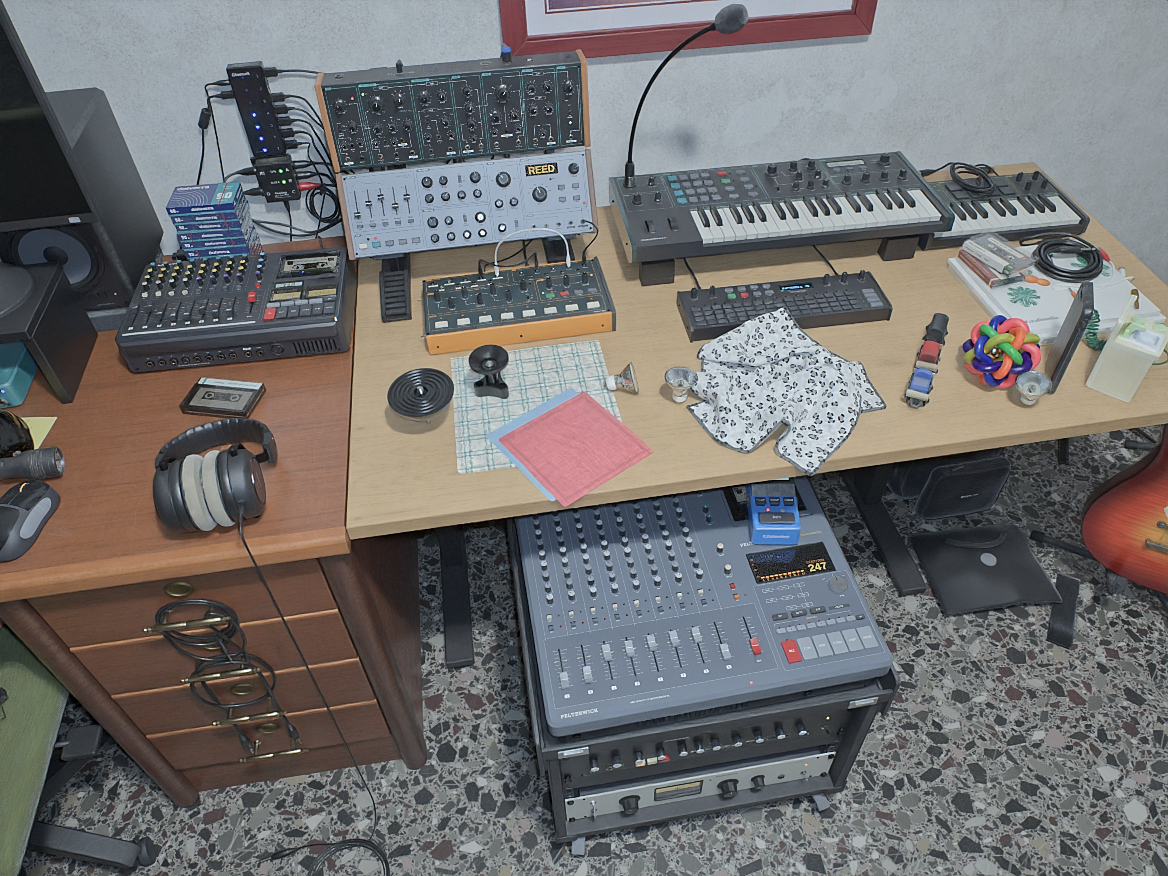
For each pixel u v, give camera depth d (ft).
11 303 4.165
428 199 4.643
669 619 4.329
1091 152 6.196
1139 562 5.851
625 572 4.537
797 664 4.137
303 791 5.451
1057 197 5.409
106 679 4.365
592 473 3.991
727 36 5.099
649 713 4.023
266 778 5.476
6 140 3.703
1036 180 5.542
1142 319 4.218
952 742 5.589
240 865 5.140
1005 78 5.668
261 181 5.208
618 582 4.493
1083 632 6.137
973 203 5.345
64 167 3.828
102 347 4.736
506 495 3.918
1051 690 5.828
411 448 4.140
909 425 4.180
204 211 4.728
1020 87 5.733
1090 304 3.940
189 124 5.008
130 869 5.034
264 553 3.744
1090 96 5.867
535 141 4.653
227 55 4.777
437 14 4.812
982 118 5.853
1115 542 5.856
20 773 4.158
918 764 5.492
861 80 5.513
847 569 4.520
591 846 5.183
